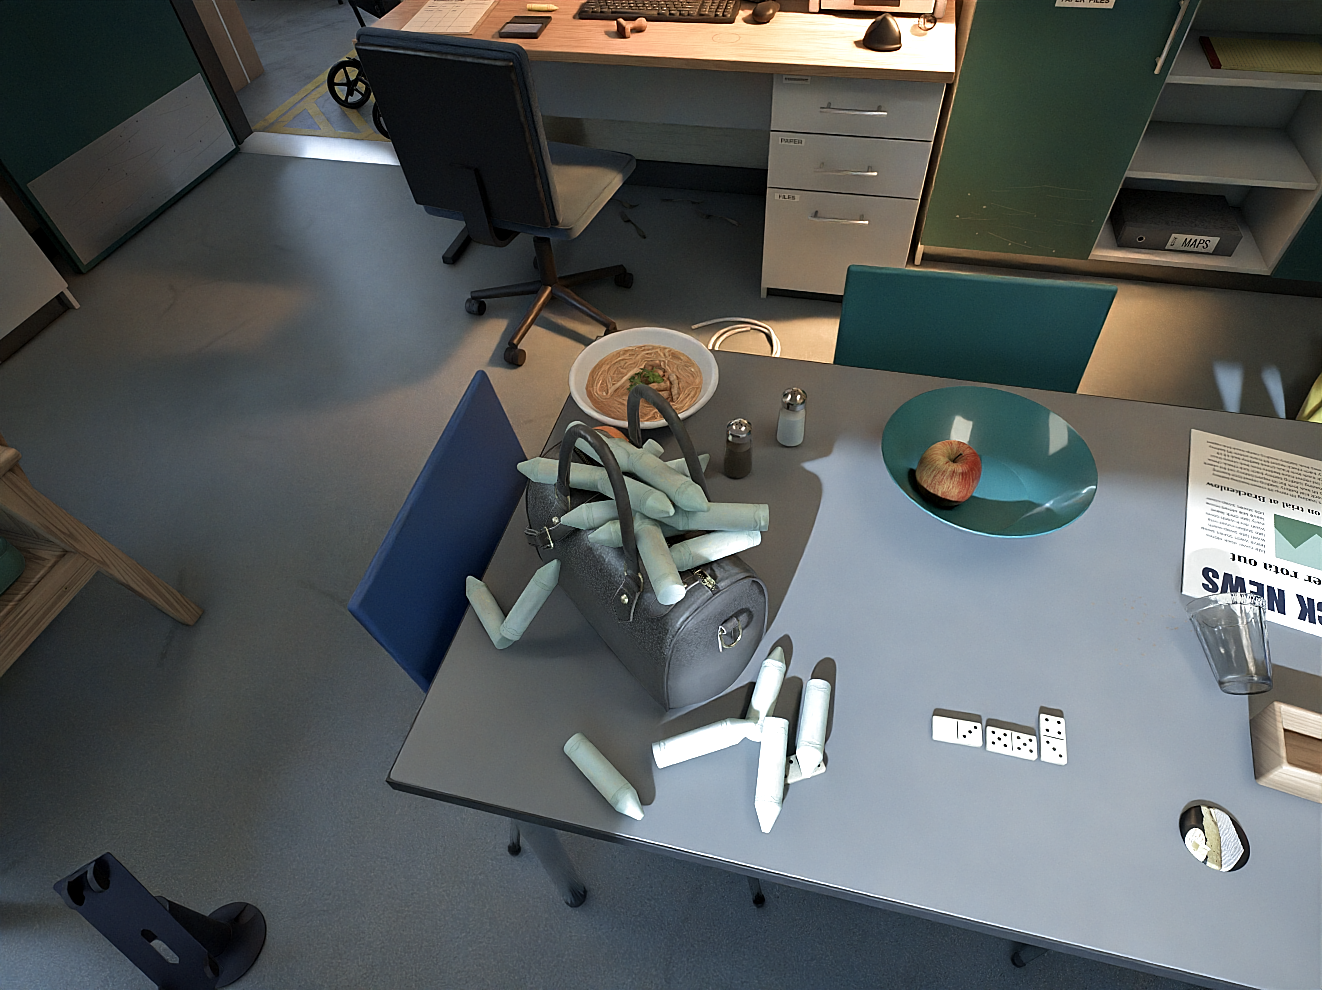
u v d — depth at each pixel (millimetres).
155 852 1418
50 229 2564
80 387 2302
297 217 2911
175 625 1739
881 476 990
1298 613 833
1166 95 2338
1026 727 766
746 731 739
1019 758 746
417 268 2653
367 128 3394
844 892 677
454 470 988
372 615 837
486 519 1069
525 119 1666
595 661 832
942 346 1238
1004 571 888
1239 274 2361
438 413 2168
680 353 1097
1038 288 1147
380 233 2813
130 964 1300
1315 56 2026
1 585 1350
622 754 763
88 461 2095
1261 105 2300
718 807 726
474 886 1360
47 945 1324
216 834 1435
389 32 1649
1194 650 814
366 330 2433
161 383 2300
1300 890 663
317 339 2412
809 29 1998
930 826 708
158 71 2854
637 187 2964
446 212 2033
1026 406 972
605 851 1390
